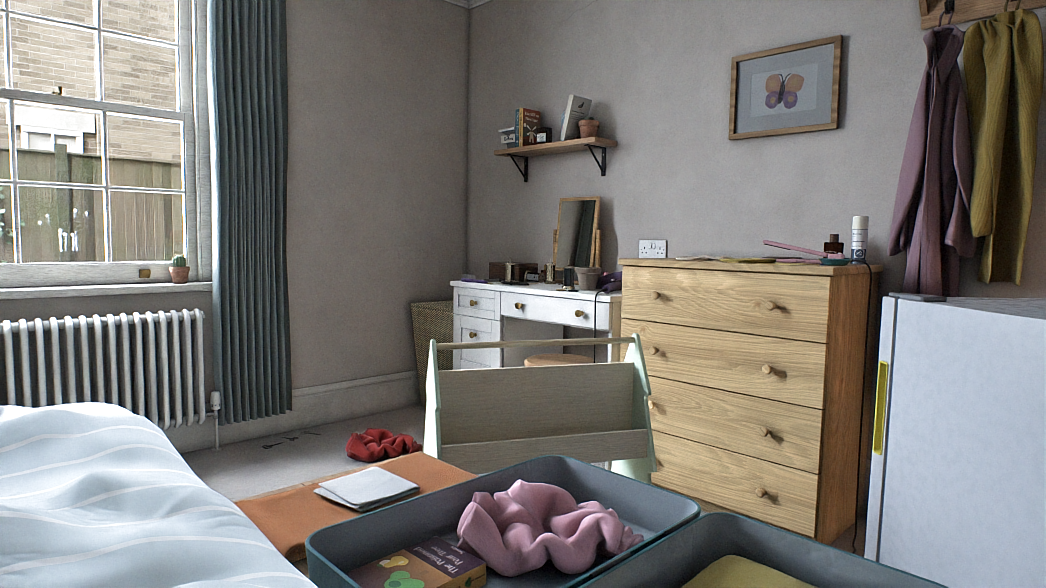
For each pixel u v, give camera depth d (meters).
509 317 2.913
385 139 3.327
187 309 2.699
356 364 3.303
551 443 1.624
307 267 3.072
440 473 1.319
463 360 3.100
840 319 1.882
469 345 1.632
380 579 0.851
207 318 2.760
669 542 0.883
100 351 2.371
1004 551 0.993
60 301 2.375
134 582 0.533
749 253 2.481
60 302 2.376
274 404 2.921
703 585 0.832
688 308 2.145
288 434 2.990
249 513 1.098
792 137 2.336
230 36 2.652
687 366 2.159
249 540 0.670
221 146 2.677
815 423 1.851
